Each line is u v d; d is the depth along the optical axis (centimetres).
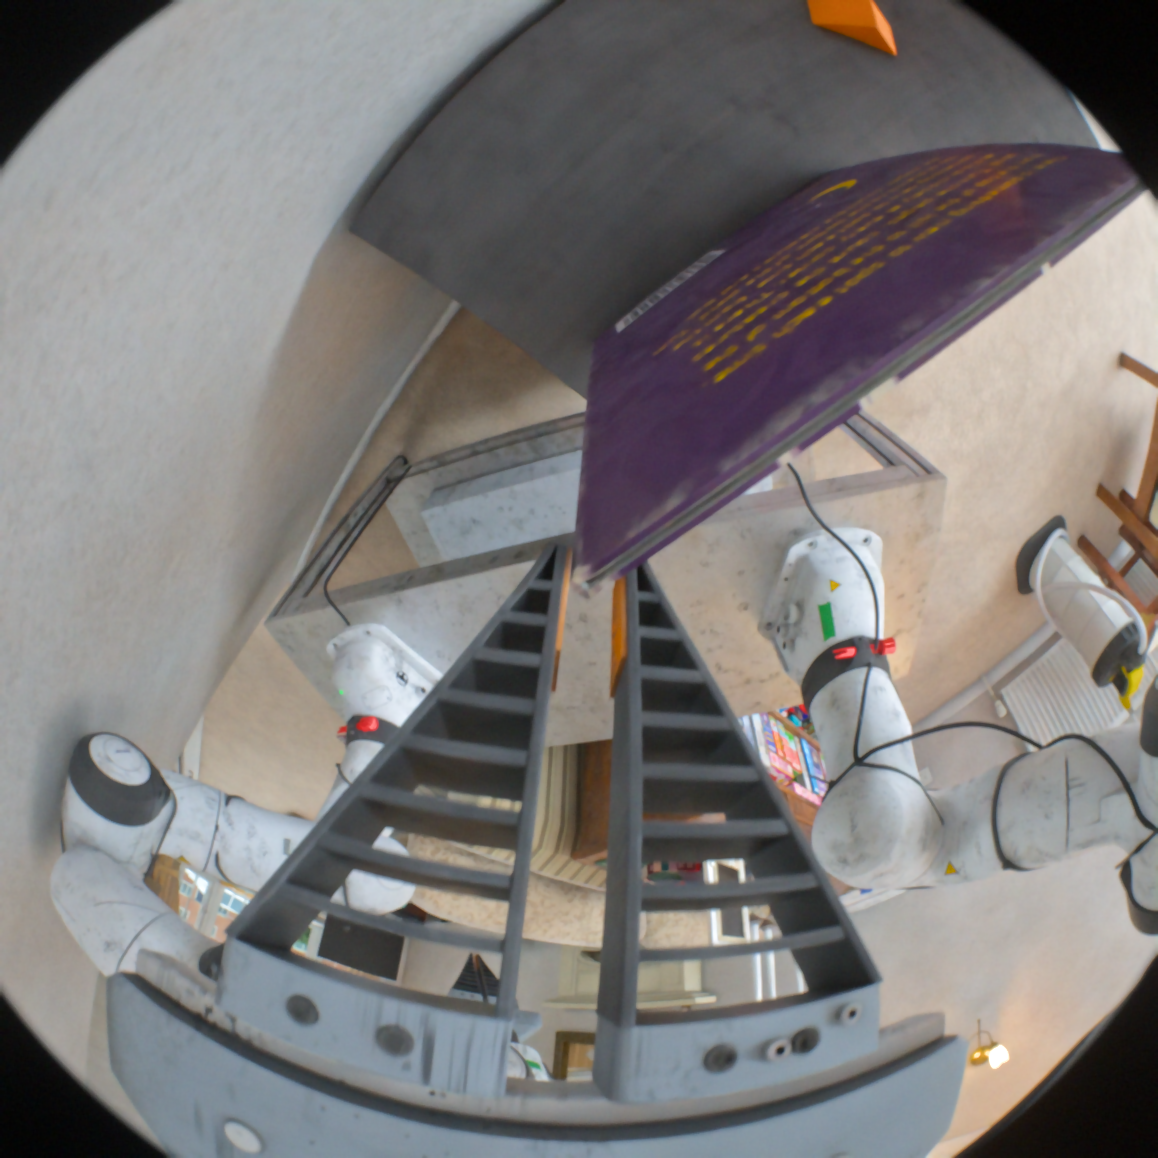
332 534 90.2
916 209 8.3
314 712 201.8
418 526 116.9
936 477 46.3
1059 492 103.4
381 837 47.2
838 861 29.8
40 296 6.6
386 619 65.7
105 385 15.1
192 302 18.5
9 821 12.6
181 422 26.6
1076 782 17.5
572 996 218.6
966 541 122.2
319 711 200.6
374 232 27.1
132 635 35.4
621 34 16.1
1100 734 17.9
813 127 19.2
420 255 28.5
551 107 20.9
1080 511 105.2
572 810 101.5
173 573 40.8
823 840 32.0
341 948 317.7
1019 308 72.0
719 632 63.2
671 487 9.0
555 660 8.5
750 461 7.7
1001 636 147.5
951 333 5.6
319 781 252.5
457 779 7.2
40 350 8.5
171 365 20.8
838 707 45.3
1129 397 69.5
